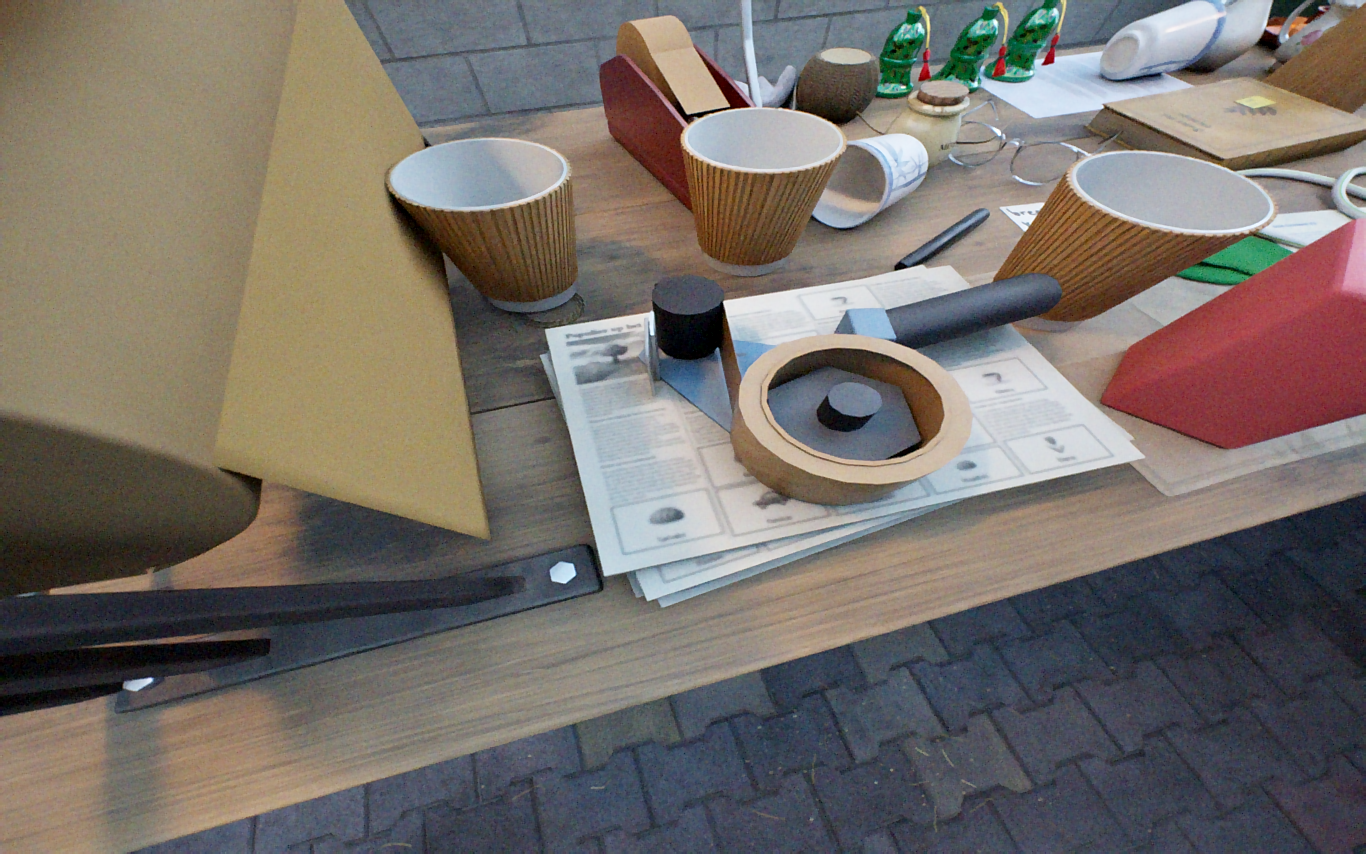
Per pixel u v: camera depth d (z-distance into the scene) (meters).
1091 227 0.252
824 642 0.226
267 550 0.254
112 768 0.201
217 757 0.203
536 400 0.310
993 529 0.256
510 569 0.236
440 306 0.274
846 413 0.196
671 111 0.355
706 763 0.894
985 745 0.906
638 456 0.243
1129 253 0.251
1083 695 0.950
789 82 0.486
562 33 1.405
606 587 0.241
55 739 0.207
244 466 0.096
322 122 0.206
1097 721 0.930
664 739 0.916
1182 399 0.265
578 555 0.239
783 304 0.305
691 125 0.301
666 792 0.871
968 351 0.281
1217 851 0.819
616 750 0.911
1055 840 0.828
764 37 1.554
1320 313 0.198
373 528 0.260
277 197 0.147
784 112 0.311
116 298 0.081
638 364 0.278
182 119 0.115
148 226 0.093
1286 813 0.847
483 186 0.314
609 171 0.463
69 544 0.103
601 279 0.374
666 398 0.264
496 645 0.227
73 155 0.086
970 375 0.271
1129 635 1.011
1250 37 0.534
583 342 0.288
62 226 0.078
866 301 0.306
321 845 0.834
